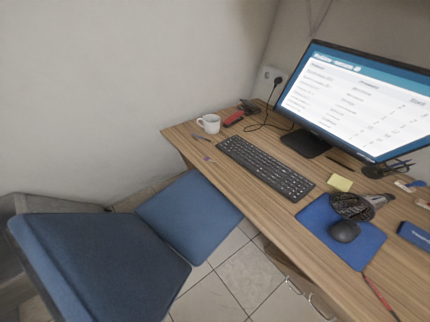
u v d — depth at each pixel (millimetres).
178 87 607
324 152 638
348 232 412
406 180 579
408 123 368
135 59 448
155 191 1219
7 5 273
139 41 418
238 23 526
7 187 563
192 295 839
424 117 343
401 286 373
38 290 248
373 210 385
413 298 360
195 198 755
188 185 792
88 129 548
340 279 376
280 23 582
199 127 716
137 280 327
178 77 571
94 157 670
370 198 430
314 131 577
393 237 445
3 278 427
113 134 624
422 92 326
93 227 402
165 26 422
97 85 450
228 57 619
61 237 308
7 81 348
